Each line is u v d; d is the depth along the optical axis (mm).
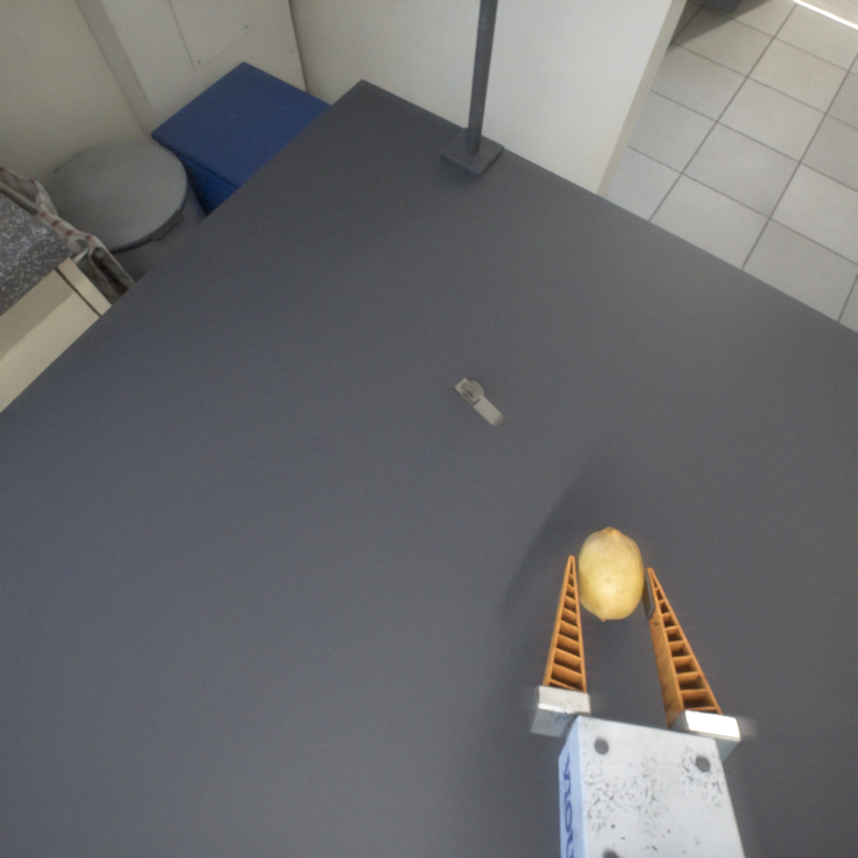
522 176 674
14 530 495
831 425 555
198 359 567
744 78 2029
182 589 479
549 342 584
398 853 409
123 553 490
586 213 654
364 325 587
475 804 423
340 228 636
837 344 593
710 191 1796
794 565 499
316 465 526
